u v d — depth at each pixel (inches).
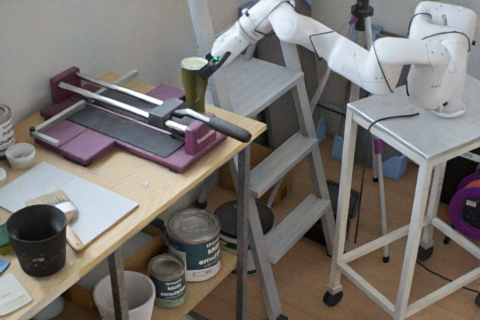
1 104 78.81
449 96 75.77
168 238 90.61
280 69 102.02
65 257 65.00
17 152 78.65
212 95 90.00
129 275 85.19
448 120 86.11
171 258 88.32
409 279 89.37
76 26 89.54
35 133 79.78
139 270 92.69
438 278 110.05
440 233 118.68
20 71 84.29
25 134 82.94
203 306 105.37
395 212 123.14
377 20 126.81
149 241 94.82
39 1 83.16
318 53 79.95
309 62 132.33
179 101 79.92
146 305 80.83
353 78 74.65
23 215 64.96
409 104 89.00
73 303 88.51
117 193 74.13
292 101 130.47
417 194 83.05
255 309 104.97
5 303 60.92
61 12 86.66
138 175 76.66
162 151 77.94
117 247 70.75
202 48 87.64
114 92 88.11
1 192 73.49
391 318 103.43
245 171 87.08
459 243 105.09
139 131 81.09
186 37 109.03
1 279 63.51
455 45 77.11
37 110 88.63
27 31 83.17
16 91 84.77
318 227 115.13
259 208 111.12
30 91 86.65
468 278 98.10
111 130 81.23
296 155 101.66
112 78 93.70
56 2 85.43
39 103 88.54
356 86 108.90
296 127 133.07
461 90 85.74
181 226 90.95
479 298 103.47
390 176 130.44
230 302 106.08
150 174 76.82
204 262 90.46
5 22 79.98
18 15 81.23
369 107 88.26
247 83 98.60
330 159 135.70
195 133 76.17
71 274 64.46
